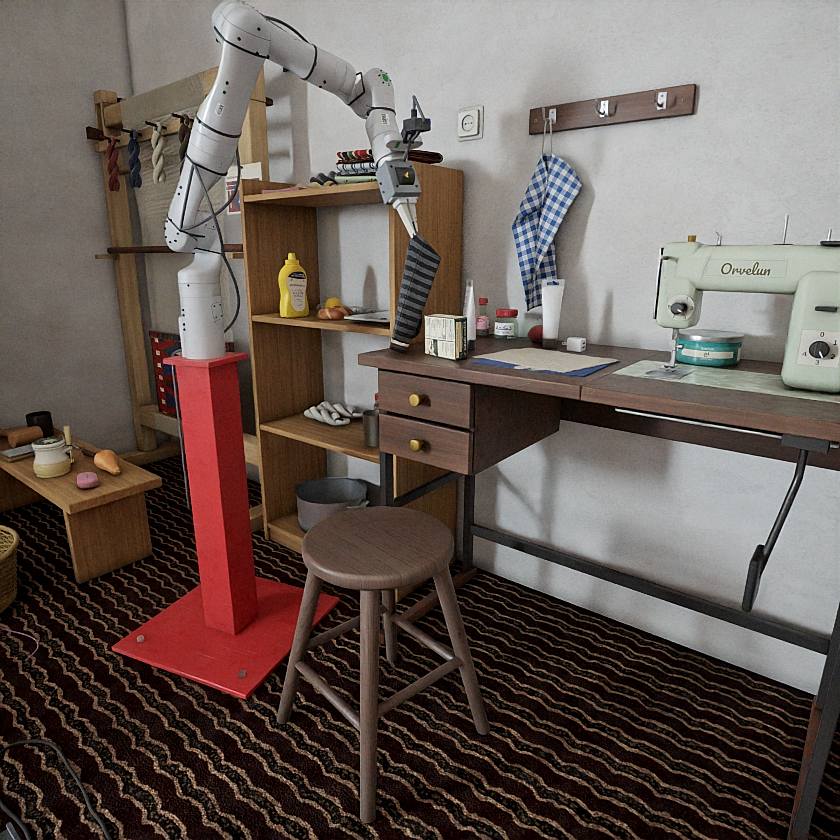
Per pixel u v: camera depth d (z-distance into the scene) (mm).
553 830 1000
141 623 1573
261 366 1894
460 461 1195
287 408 2009
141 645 1464
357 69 1751
